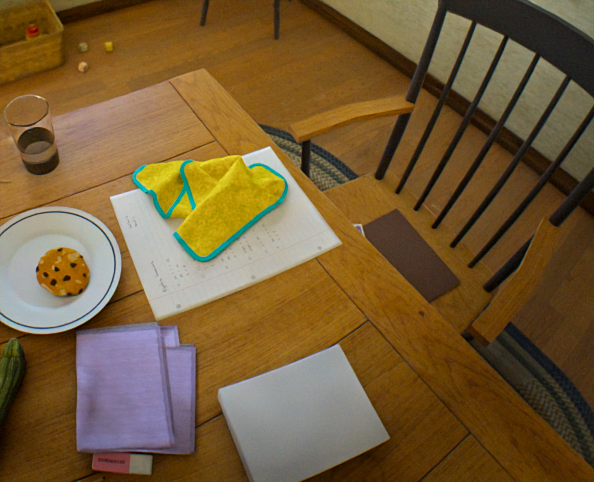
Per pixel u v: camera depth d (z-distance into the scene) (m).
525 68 1.532
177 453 0.362
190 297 0.537
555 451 0.304
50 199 0.670
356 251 0.586
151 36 2.430
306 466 0.327
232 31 2.467
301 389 0.399
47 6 2.332
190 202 0.662
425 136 0.930
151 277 0.563
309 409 0.379
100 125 0.815
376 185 1.033
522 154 0.729
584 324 0.981
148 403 0.411
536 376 0.885
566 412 0.773
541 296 1.099
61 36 2.135
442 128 1.797
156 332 0.489
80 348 0.465
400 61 2.124
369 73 2.139
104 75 2.150
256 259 0.585
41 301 0.518
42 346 0.470
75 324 0.485
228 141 0.781
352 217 0.959
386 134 1.789
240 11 2.644
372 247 0.589
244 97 2.014
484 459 0.321
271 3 2.722
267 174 0.714
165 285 0.552
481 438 0.342
